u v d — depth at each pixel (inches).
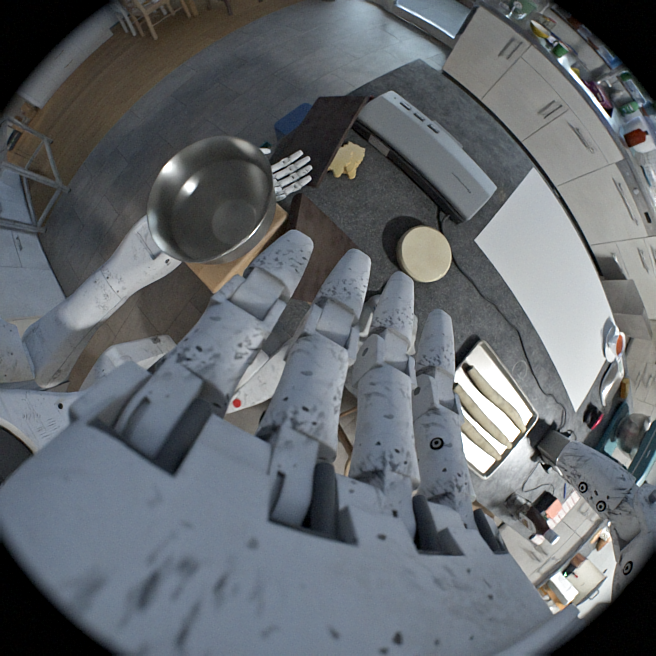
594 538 34.10
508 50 29.02
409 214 23.03
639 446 20.31
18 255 36.12
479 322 24.37
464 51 38.64
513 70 33.80
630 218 35.61
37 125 42.24
